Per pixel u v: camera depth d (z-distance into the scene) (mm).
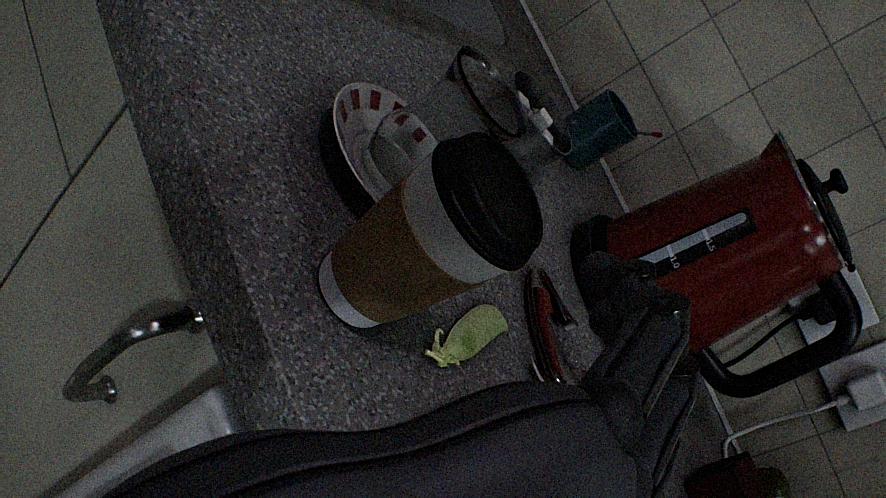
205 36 313
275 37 362
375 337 333
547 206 599
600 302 184
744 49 705
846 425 708
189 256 292
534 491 90
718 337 588
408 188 273
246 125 314
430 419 92
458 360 371
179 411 321
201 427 308
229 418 304
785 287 540
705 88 732
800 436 743
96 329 417
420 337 364
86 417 443
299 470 76
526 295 484
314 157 350
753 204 523
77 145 399
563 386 103
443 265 274
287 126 341
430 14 556
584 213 675
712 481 582
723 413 781
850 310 544
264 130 324
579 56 796
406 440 87
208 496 71
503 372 421
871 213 672
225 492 71
